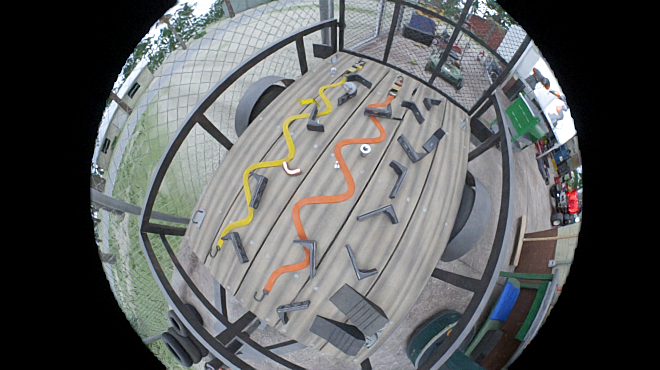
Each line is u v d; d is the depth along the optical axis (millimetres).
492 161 1053
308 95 678
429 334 548
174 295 202
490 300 683
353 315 394
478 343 401
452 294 761
